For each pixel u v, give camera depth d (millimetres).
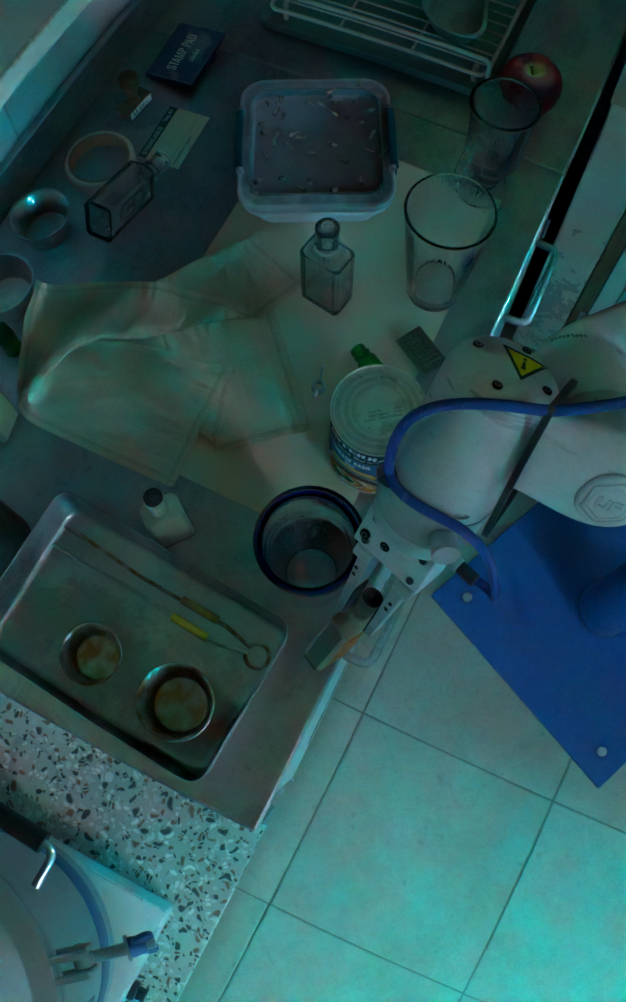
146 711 778
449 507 540
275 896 1532
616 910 1510
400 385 776
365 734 1621
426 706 1634
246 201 886
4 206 952
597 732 1601
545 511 1732
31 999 681
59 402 895
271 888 1537
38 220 964
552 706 1618
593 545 1710
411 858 1550
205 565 843
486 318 919
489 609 1675
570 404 472
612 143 1206
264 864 1550
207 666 813
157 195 972
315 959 1496
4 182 929
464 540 572
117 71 1033
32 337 915
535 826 1563
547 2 1065
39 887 809
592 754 1589
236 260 938
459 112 1004
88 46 972
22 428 888
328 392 894
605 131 1191
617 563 1698
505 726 1620
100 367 905
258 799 777
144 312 912
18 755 1134
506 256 942
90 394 897
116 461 875
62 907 849
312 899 1530
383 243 946
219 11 1062
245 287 923
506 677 1636
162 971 1048
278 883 1542
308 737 1226
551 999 1463
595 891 1522
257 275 929
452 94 1013
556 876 1533
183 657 816
